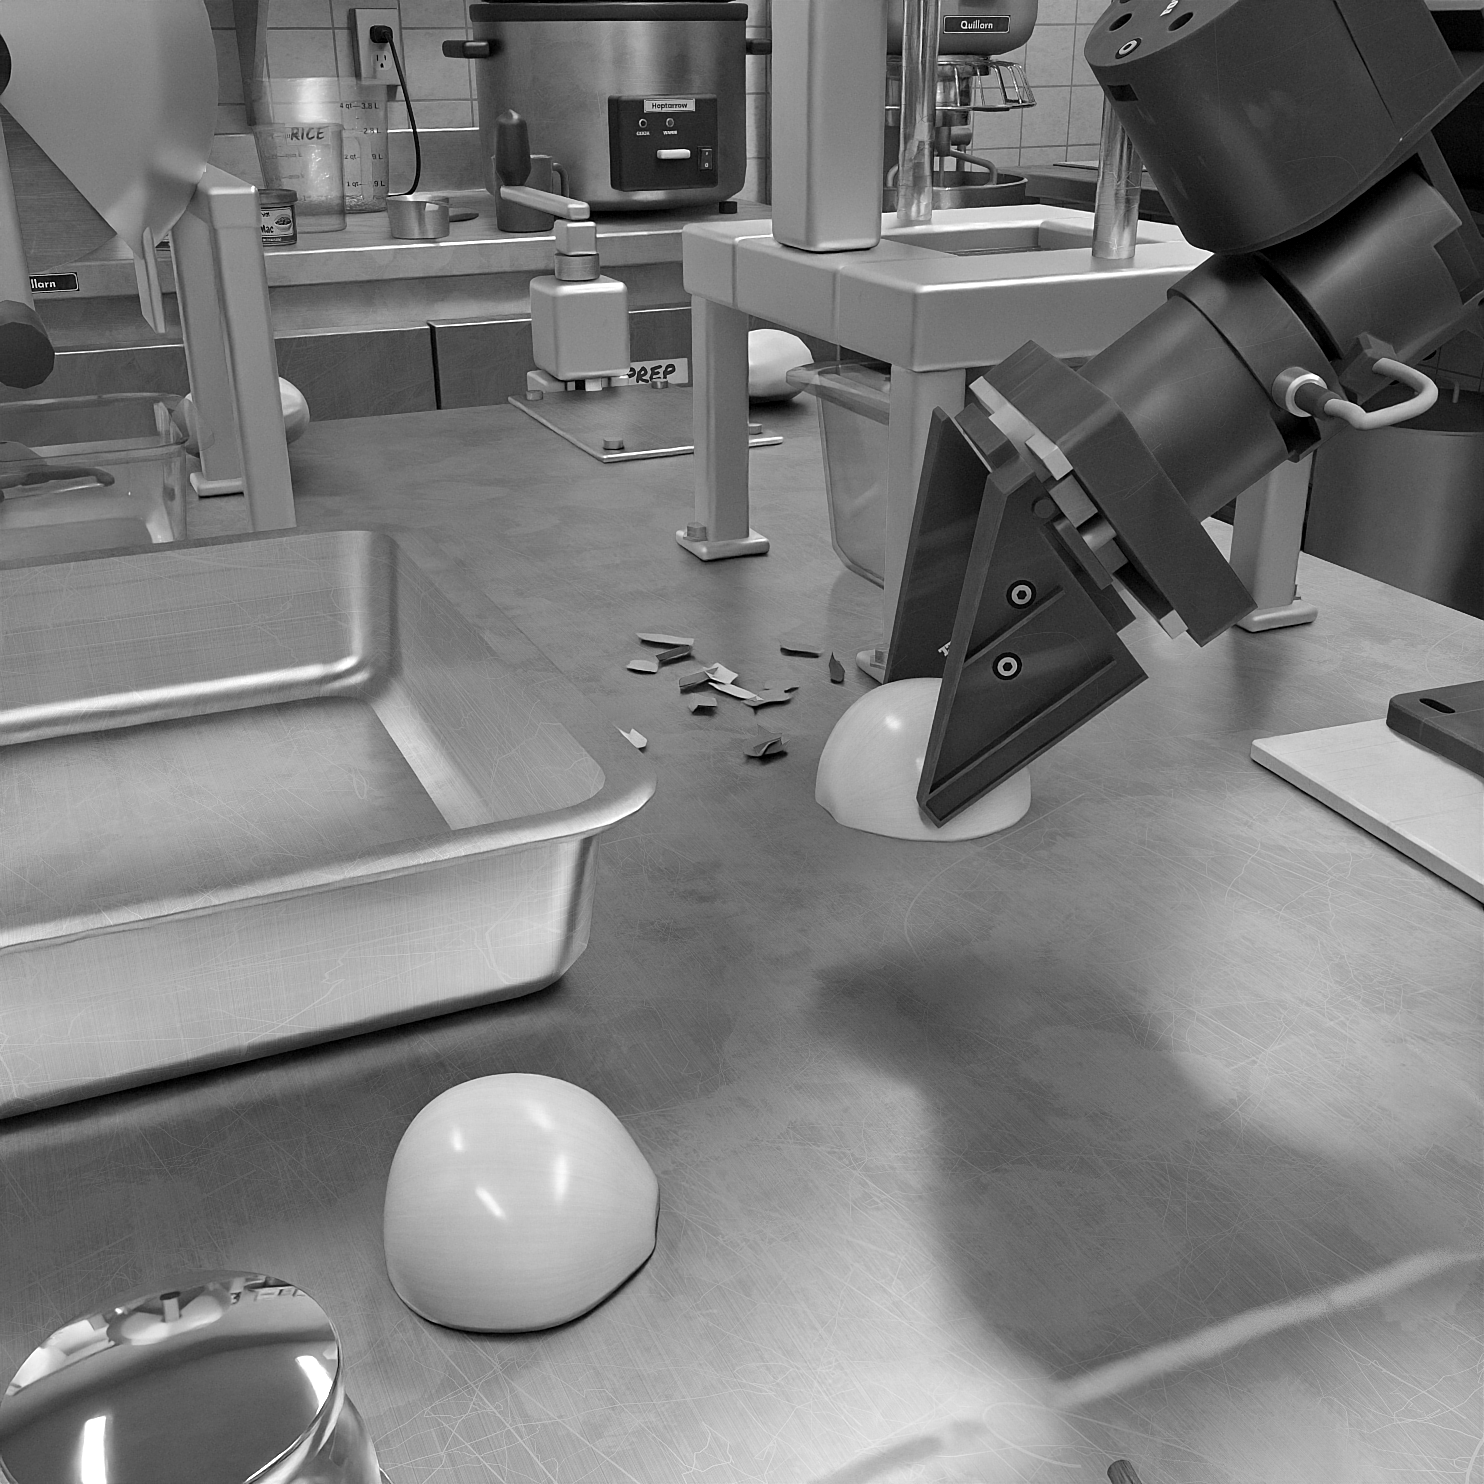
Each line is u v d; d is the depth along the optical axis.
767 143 3.065
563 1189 0.360
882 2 0.685
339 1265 0.376
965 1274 0.372
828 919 0.520
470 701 0.589
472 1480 0.320
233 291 0.787
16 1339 0.356
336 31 2.697
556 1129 0.369
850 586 0.829
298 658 0.698
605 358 1.239
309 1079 0.442
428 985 0.453
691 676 0.709
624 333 1.238
